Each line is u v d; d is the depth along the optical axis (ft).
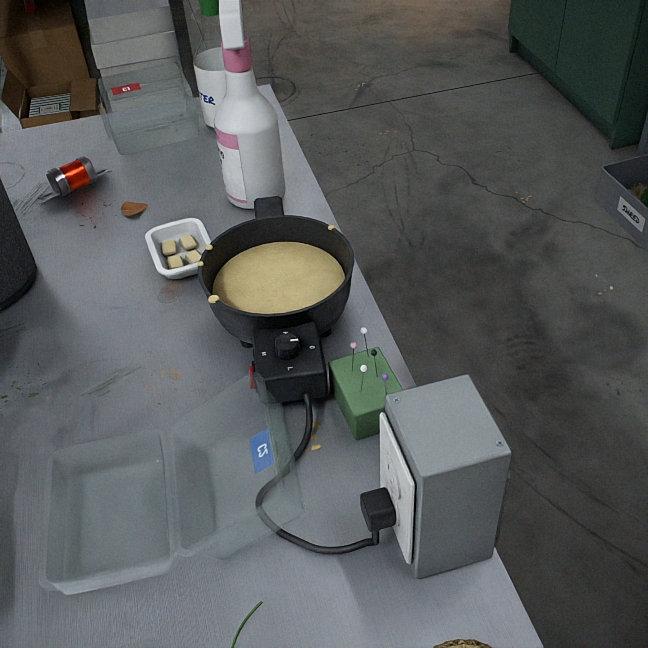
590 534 5.364
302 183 3.443
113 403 2.572
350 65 10.656
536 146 8.937
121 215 3.342
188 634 1.993
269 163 3.184
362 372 2.436
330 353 2.683
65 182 3.390
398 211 8.178
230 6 2.793
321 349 2.477
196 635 1.990
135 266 3.085
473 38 11.053
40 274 3.081
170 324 2.832
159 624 2.016
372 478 2.305
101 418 2.528
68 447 2.450
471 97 9.837
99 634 2.006
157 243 3.147
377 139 9.234
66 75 8.711
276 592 2.062
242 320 2.539
